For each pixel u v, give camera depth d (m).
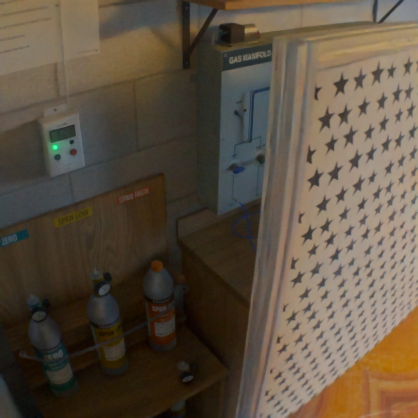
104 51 1.071
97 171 1.201
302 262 0.643
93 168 1.190
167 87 1.224
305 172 0.552
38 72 0.992
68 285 1.270
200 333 1.601
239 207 1.583
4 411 0.681
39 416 1.456
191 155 1.376
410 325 1.182
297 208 0.519
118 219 1.284
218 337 1.489
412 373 1.030
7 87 0.960
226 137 1.273
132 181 1.285
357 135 0.595
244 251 1.410
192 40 1.207
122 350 1.306
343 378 1.045
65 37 0.993
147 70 1.165
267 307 0.584
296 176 0.498
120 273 1.373
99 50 1.059
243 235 1.480
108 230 1.278
